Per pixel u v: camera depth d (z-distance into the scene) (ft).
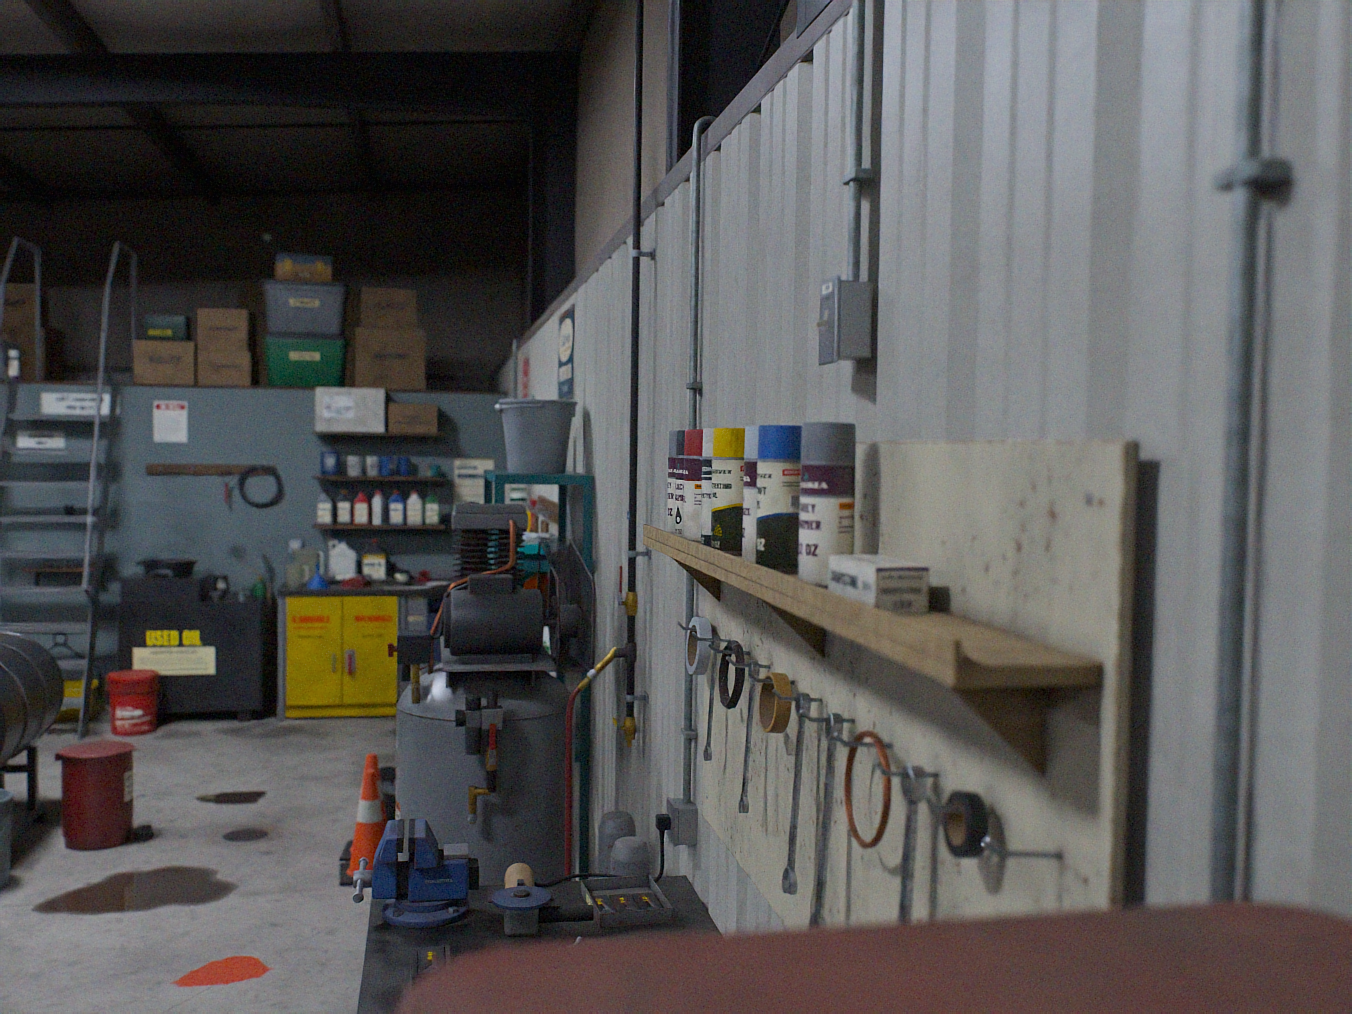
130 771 18.848
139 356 28.468
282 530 28.994
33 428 27.872
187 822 19.895
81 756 18.331
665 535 7.195
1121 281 3.563
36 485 26.659
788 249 6.655
